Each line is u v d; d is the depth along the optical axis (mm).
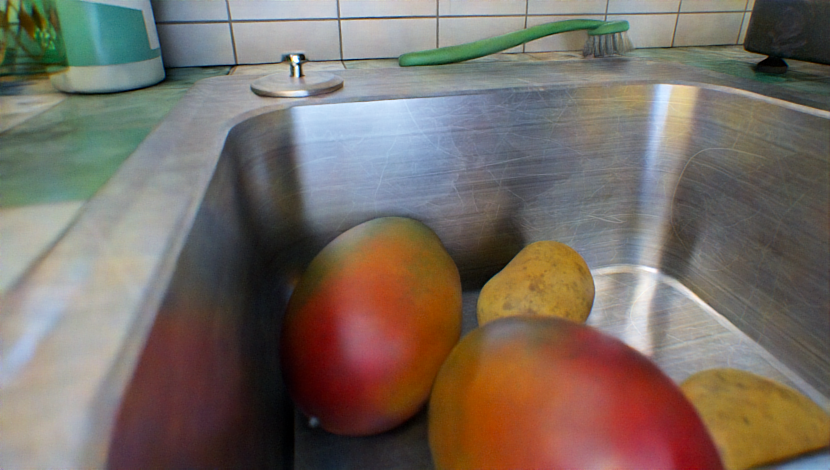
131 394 103
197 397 143
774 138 324
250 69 426
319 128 321
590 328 207
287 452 263
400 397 238
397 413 241
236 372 193
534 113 362
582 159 387
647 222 417
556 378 177
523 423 171
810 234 303
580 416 164
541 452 163
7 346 106
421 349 243
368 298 248
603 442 157
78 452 84
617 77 389
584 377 175
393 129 335
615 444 156
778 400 218
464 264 387
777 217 323
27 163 215
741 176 349
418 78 380
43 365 102
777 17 394
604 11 526
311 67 435
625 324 363
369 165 339
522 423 171
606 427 160
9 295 121
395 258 271
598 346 189
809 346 307
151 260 139
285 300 330
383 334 237
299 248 337
